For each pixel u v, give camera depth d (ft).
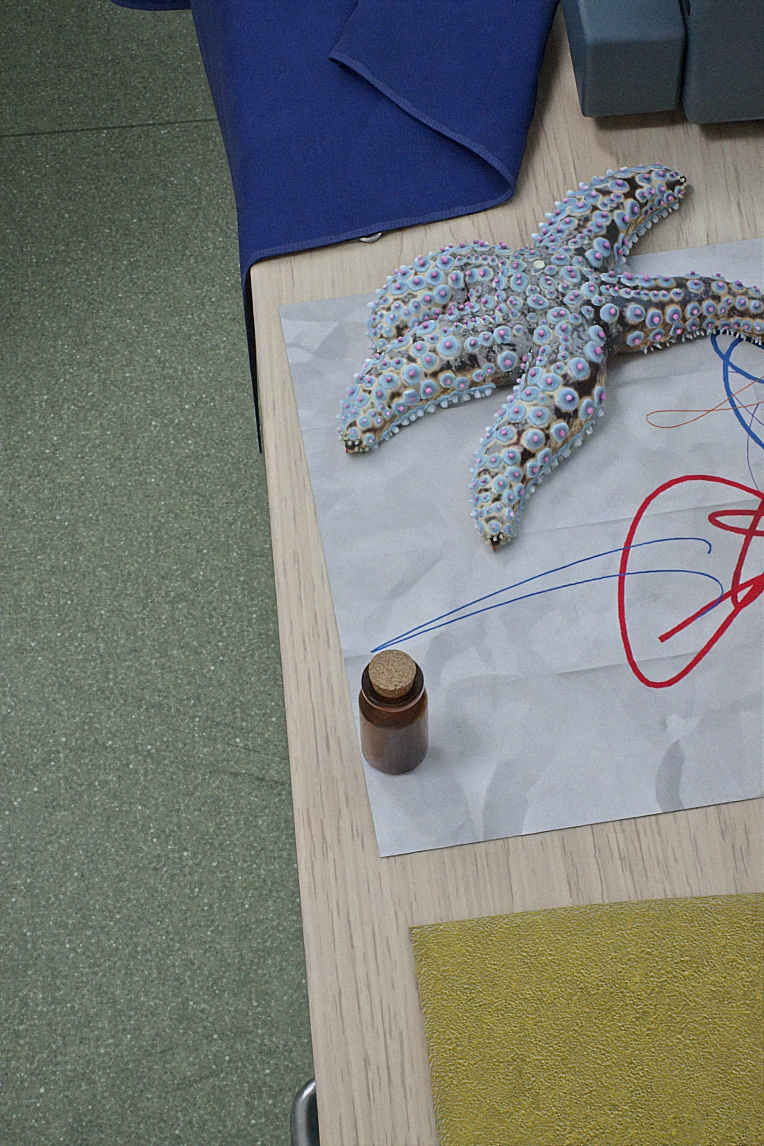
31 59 7.100
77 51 7.114
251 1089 5.463
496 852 2.828
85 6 7.208
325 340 3.215
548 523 3.061
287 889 5.717
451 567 3.029
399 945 2.769
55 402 6.458
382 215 3.310
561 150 3.384
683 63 3.307
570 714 2.919
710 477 3.094
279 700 5.980
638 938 2.758
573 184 3.351
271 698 5.983
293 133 3.378
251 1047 5.515
